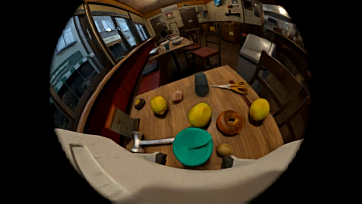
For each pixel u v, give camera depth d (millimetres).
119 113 269
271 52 301
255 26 1386
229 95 301
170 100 385
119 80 759
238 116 212
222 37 2647
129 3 951
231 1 1113
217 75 404
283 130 292
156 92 459
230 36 2138
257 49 426
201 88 377
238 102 265
